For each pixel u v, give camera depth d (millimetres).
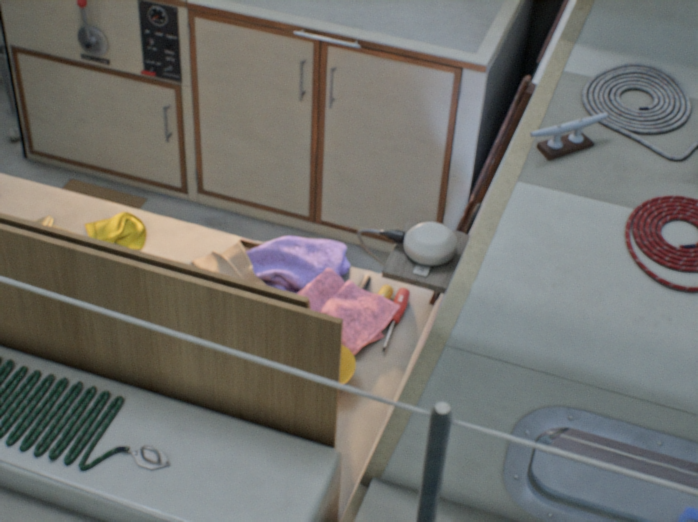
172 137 4043
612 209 1769
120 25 3808
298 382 1826
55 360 2022
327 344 1745
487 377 1702
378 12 3636
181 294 1792
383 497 1868
